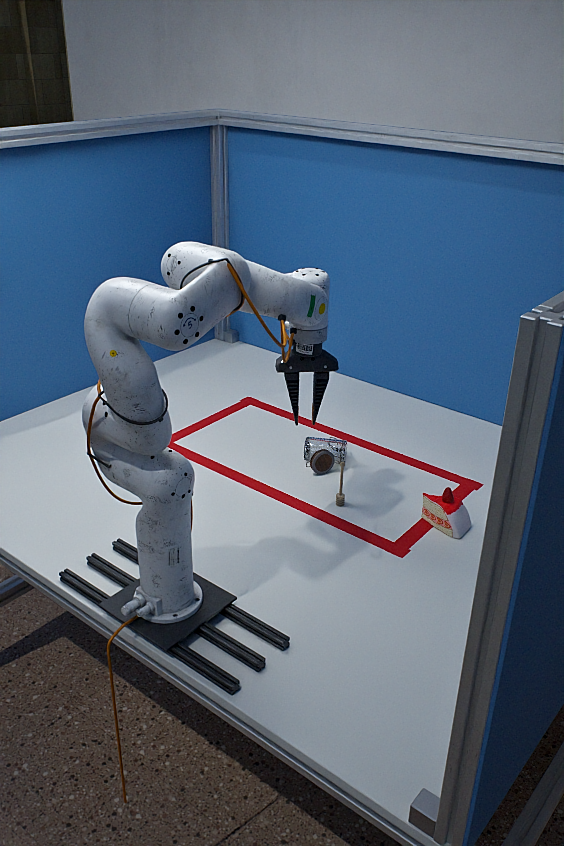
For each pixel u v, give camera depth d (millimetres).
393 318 2228
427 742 1178
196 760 1985
